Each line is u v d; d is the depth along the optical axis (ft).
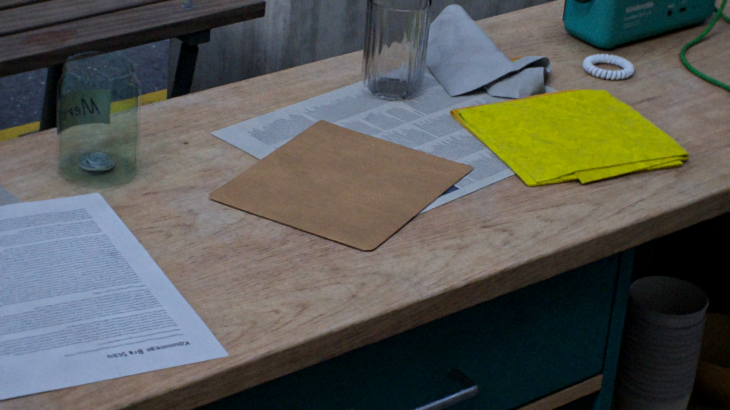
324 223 5.965
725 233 8.984
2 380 5.077
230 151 6.353
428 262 5.813
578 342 6.318
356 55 7.114
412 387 5.865
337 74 6.953
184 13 11.450
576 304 6.230
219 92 6.743
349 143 6.458
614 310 6.383
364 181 6.226
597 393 6.531
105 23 11.229
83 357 5.202
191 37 11.469
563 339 6.259
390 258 5.816
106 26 11.193
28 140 6.308
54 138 6.335
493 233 6.004
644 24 7.374
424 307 5.654
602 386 6.511
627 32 7.328
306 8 12.235
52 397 5.038
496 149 6.482
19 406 4.991
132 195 6.036
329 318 5.488
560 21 7.554
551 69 7.141
